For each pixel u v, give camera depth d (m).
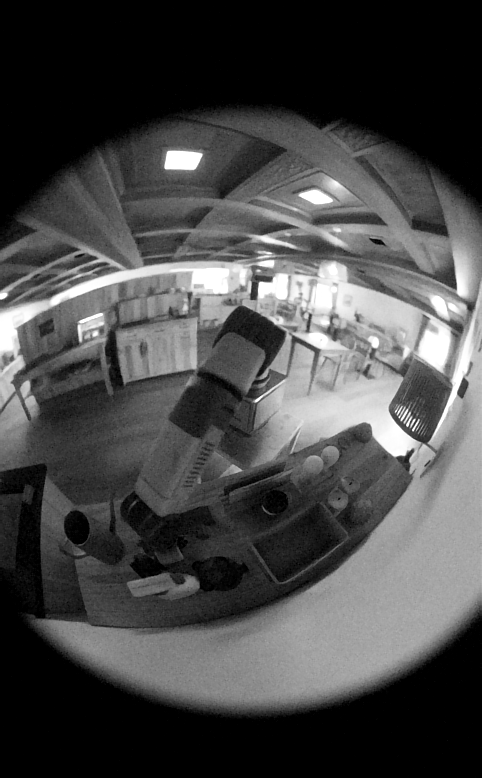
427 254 0.806
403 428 0.426
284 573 0.347
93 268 3.050
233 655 0.051
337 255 2.720
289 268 2.647
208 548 0.398
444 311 2.062
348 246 2.048
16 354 1.960
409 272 1.591
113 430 1.800
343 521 0.478
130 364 2.364
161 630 0.134
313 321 8.071
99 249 1.414
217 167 0.460
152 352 2.442
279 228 2.196
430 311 3.027
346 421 2.366
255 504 0.528
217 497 0.534
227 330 0.267
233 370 0.237
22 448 1.058
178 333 2.464
